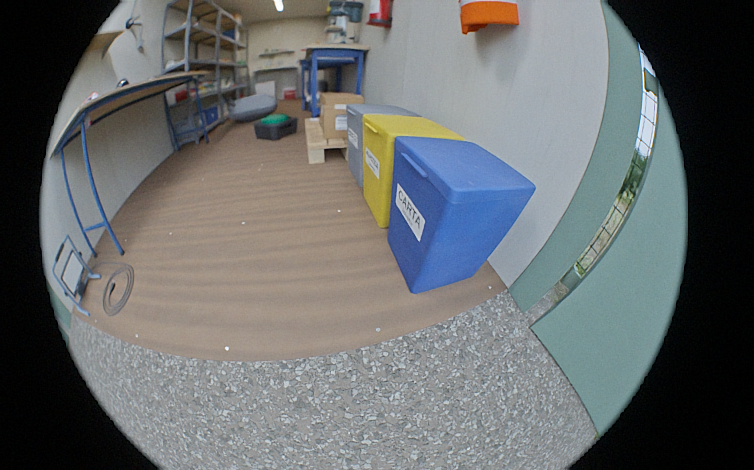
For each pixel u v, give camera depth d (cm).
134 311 34.6
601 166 23.9
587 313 26.7
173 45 98.3
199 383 28.6
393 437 26.9
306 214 87.7
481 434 23.4
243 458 15.1
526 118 45.1
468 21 36.4
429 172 40.1
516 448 14.7
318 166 125.7
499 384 34.7
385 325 51.9
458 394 34.9
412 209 51.3
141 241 60.6
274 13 270.3
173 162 136.0
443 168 39.3
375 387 38.0
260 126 160.4
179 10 67.1
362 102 144.8
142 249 57.2
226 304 50.3
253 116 233.8
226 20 175.7
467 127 72.8
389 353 45.6
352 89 229.2
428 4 64.0
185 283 52.0
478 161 46.1
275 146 154.3
